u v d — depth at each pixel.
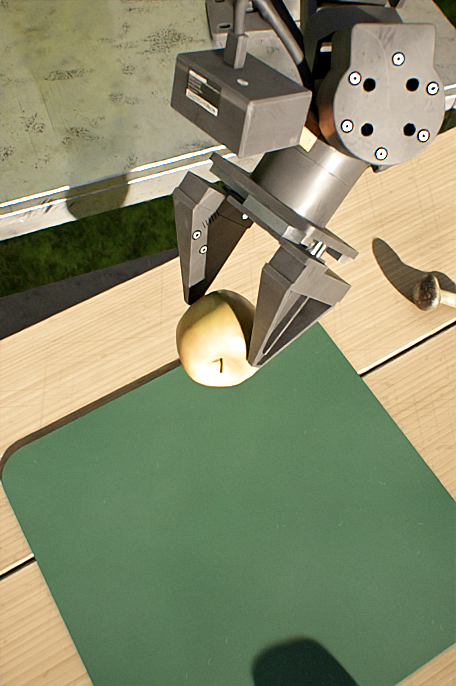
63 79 0.793
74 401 0.627
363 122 0.378
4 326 1.251
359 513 0.578
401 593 0.547
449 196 0.747
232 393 0.629
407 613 0.540
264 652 0.526
